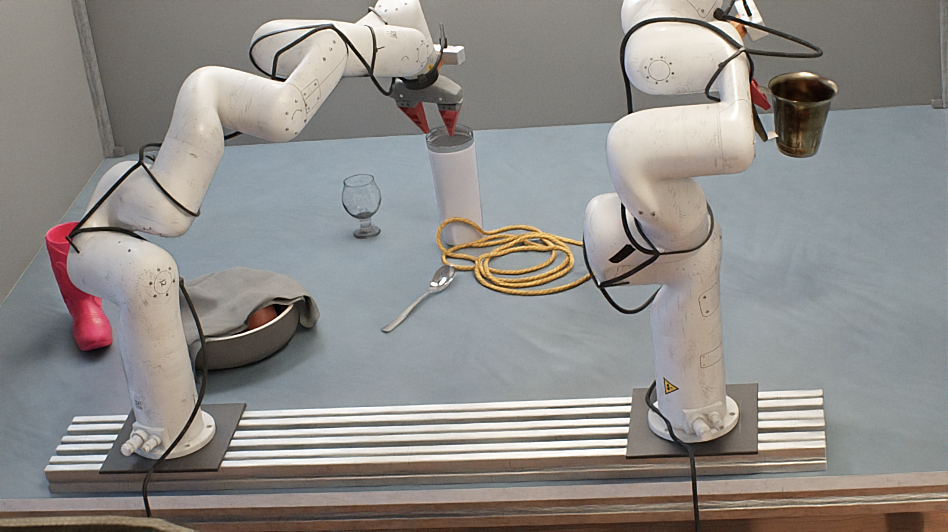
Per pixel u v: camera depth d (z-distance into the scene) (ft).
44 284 11.230
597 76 12.234
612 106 12.315
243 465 8.915
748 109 7.415
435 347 9.986
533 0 12.055
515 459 8.702
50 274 11.343
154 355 8.816
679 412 8.600
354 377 9.805
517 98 12.373
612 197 8.003
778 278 10.208
